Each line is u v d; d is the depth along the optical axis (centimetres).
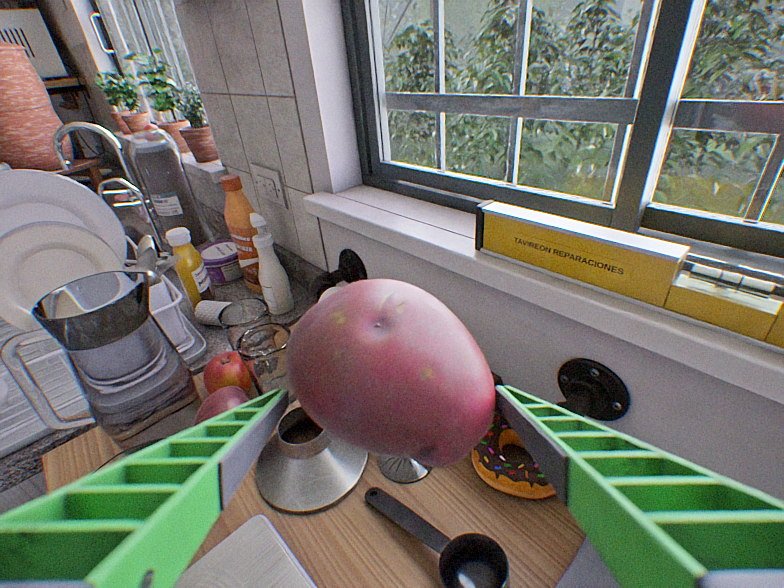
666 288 29.7
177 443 11.2
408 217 51.7
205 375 54.5
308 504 42.3
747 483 33.4
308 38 51.8
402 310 14.9
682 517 7.2
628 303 32.1
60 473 49.5
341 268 66.0
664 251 29.0
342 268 66.0
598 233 32.4
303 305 77.5
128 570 6.6
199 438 11.3
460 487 43.6
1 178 67.7
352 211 55.3
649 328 30.1
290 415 46.8
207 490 9.4
